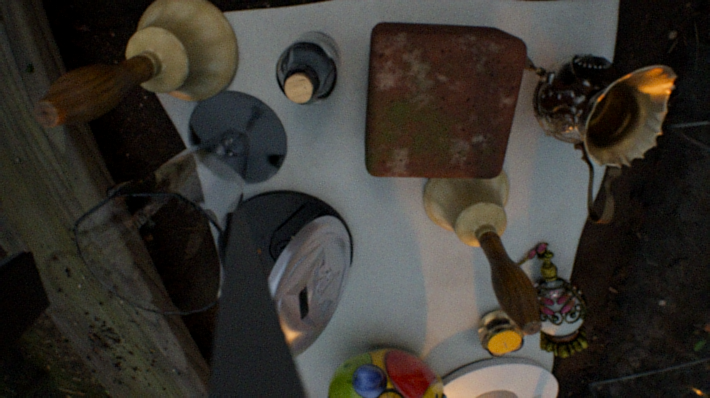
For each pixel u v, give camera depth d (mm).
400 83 245
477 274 417
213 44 273
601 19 285
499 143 268
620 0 280
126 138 329
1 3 206
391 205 369
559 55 300
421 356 486
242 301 52
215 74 286
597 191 365
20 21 213
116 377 398
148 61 225
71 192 278
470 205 311
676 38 293
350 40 293
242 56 296
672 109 322
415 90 248
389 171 278
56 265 315
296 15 282
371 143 268
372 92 251
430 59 238
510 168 351
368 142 270
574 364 510
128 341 366
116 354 377
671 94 317
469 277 419
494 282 258
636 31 292
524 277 249
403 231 385
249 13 281
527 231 388
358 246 394
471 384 490
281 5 281
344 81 308
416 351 481
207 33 268
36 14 224
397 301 435
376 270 411
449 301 437
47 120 154
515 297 238
